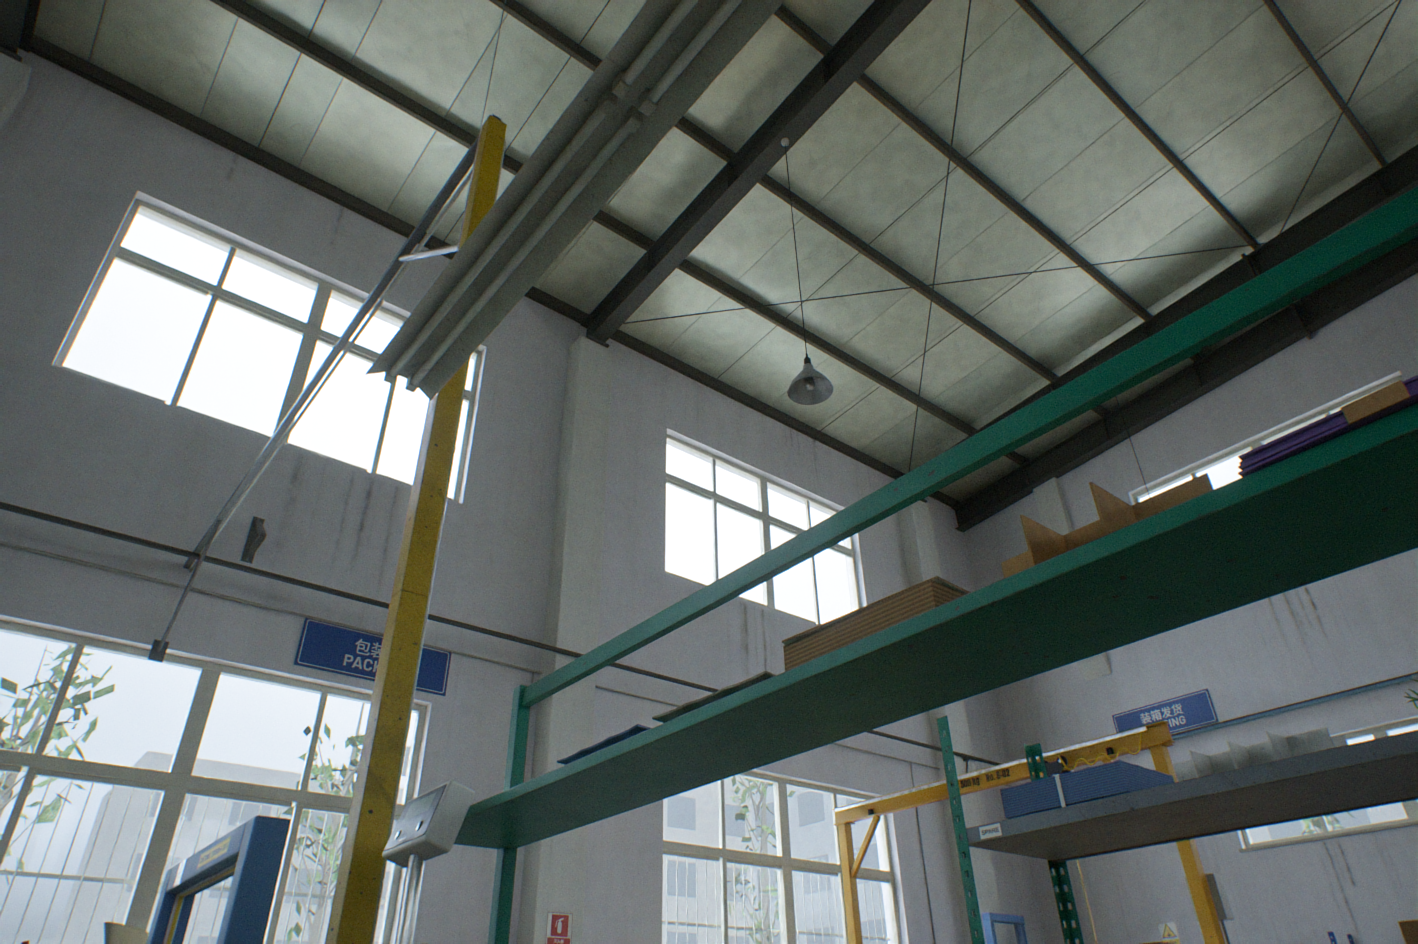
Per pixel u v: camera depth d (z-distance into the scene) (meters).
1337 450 0.826
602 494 9.779
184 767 6.489
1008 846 2.627
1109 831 2.473
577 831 7.842
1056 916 11.723
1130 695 11.933
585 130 2.004
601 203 2.170
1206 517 0.904
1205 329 1.222
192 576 6.472
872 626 1.248
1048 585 1.030
